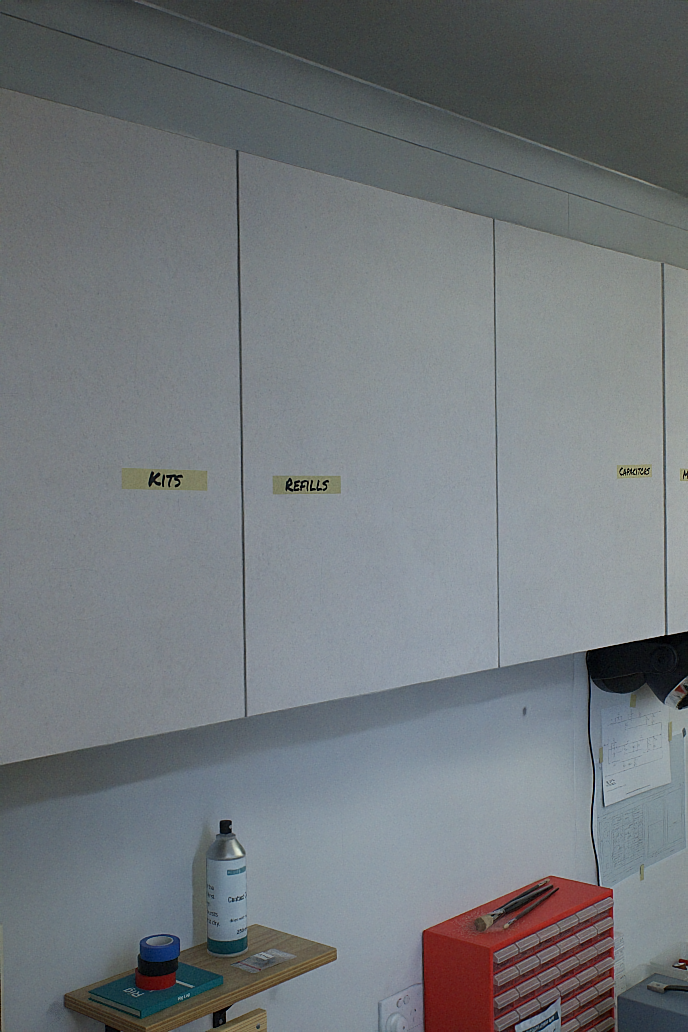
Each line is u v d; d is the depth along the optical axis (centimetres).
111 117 142.1
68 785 171.3
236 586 156.5
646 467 234.6
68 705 137.7
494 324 198.4
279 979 177.3
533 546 206.3
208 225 153.0
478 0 175.5
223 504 154.9
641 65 203.3
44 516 135.4
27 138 133.8
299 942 188.8
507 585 200.7
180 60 185.3
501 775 248.1
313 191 167.0
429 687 230.9
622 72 206.6
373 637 176.1
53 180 136.3
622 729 283.4
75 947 172.2
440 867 233.4
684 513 245.4
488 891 244.8
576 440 216.3
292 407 164.0
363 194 174.5
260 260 159.6
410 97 217.9
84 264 139.3
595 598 221.0
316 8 177.6
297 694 164.7
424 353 184.7
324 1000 209.7
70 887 171.5
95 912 174.7
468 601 192.9
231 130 193.9
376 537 176.6
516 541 202.6
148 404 146.1
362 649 174.4
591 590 220.0
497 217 247.1
